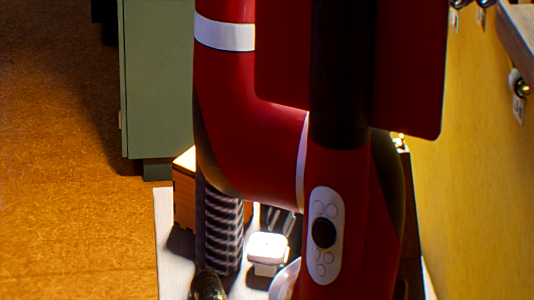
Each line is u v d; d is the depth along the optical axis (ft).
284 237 6.586
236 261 6.560
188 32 12.368
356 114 4.745
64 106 14.520
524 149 4.859
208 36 5.240
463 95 5.777
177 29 12.353
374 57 4.764
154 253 11.986
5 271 11.827
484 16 4.800
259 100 5.246
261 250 6.508
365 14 4.599
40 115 14.362
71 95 14.740
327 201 4.878
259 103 5.241
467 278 5.788
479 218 5.557
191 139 12.821
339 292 4.990
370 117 4.839
